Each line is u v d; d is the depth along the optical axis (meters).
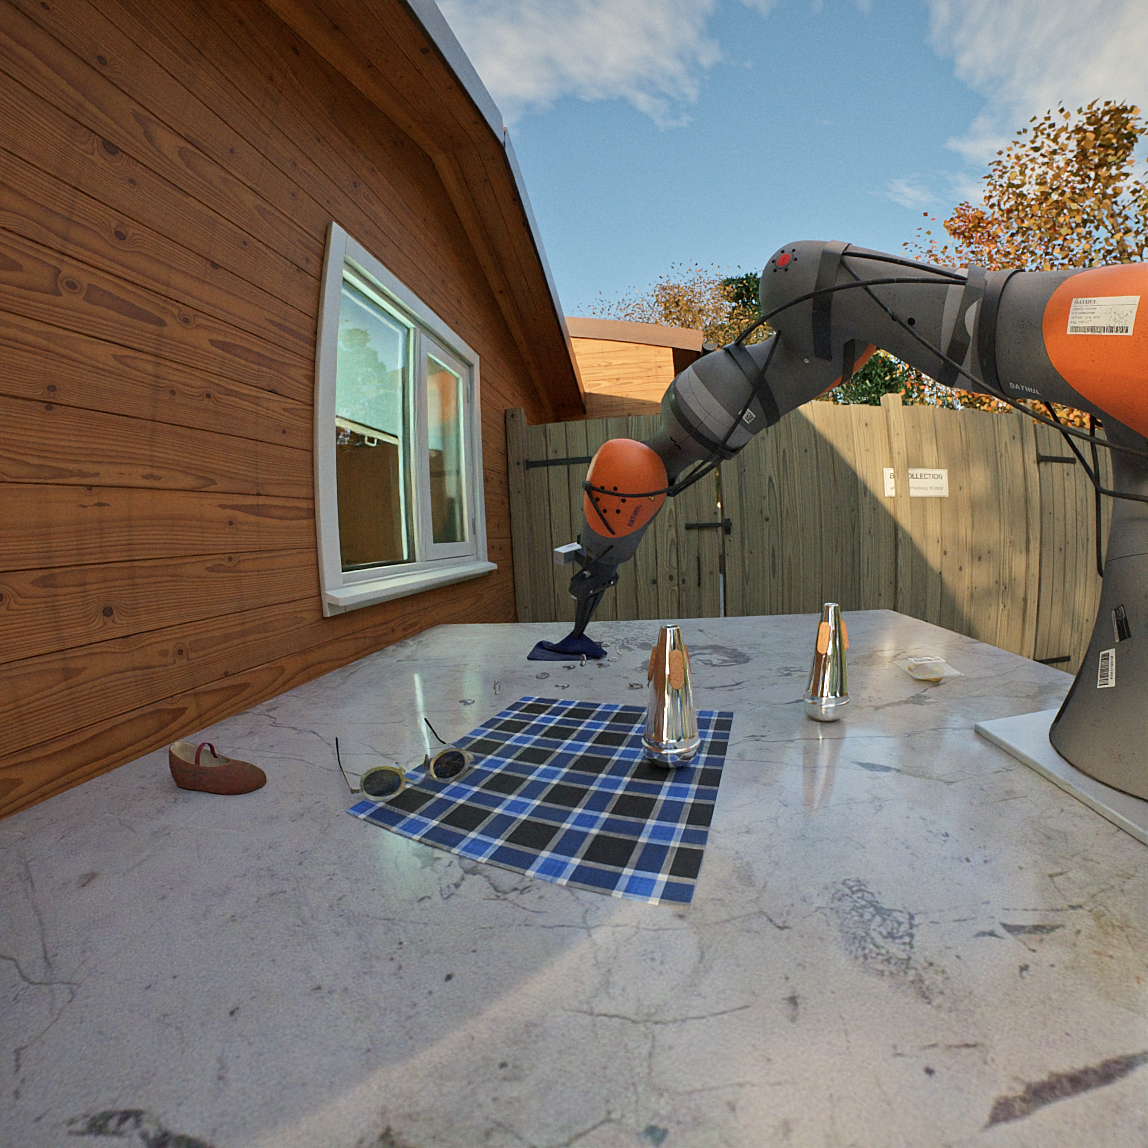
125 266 0.436
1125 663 0.234
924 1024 0.126
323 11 0.566
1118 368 0.199
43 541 0.378
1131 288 0.175
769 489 2.241
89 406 0.428
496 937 0.229
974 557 2.044
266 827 0.325
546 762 0.465
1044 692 0.439
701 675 0.731
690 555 2.319
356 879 0.275
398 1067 0.137
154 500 0.557
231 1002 0.152
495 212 1.688
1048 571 1.924
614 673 0.778
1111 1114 0.061
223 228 0.602
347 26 0.628
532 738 0.527
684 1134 0.105
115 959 0.154
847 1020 0.142
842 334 0.443
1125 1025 0.084
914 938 0.177
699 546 2.306
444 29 0.746
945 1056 0.108
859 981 0.162
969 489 2.020
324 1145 0.095
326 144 0.821
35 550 0.367
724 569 2.321
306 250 0.845
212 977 0.165
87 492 0.440
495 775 0.439
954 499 2.040
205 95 0.466
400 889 0.269
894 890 0.219
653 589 2.368
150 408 0.533
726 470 2.245
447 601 1.675
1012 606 2.018
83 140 0.313
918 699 0.512
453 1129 0.110
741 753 0.451
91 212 0.360
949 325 0.334
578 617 0.873
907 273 0.352
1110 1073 0.072
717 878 0.270
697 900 0.251
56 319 0.355
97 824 0.273
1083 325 0.216
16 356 0.315
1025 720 0.368
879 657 0.716
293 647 0.882
